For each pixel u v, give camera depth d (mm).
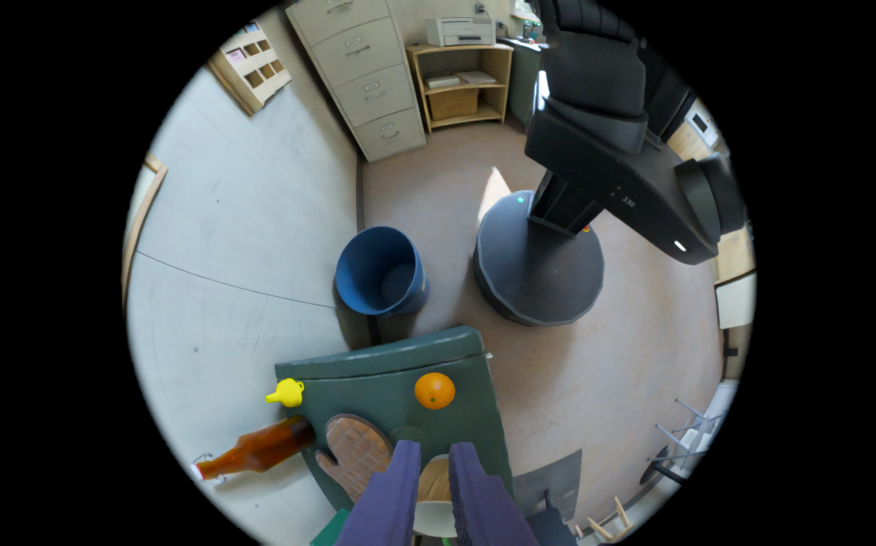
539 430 658
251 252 278
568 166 170
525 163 1032
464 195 1012
